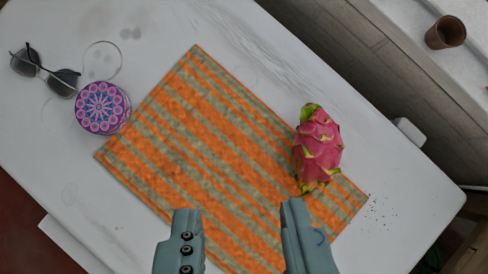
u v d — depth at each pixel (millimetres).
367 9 543
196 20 608
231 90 602
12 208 1423
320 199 602
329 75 613
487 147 599
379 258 609
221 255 596
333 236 602
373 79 732
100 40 603
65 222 595
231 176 599
